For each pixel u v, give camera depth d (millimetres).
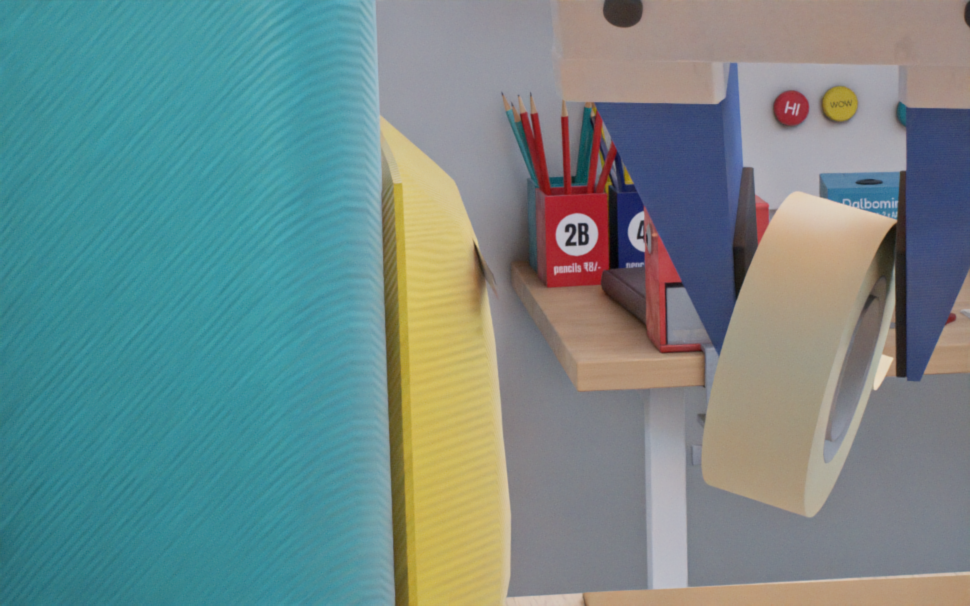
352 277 736
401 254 752
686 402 2719
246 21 709
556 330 2323
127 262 716
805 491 473
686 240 469
